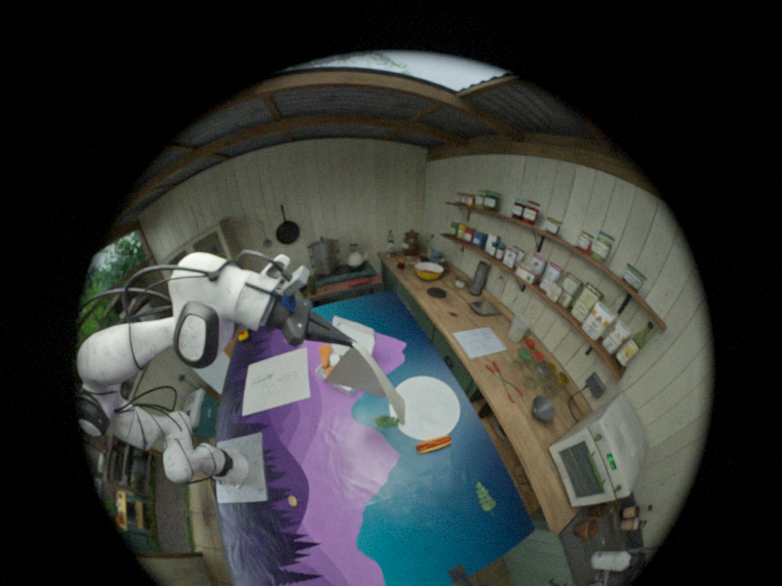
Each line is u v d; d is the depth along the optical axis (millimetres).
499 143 466
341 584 343
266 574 308
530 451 636
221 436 654
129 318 81
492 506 518
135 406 151
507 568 713
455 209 1252
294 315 270
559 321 800
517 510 496
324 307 1270
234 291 183
